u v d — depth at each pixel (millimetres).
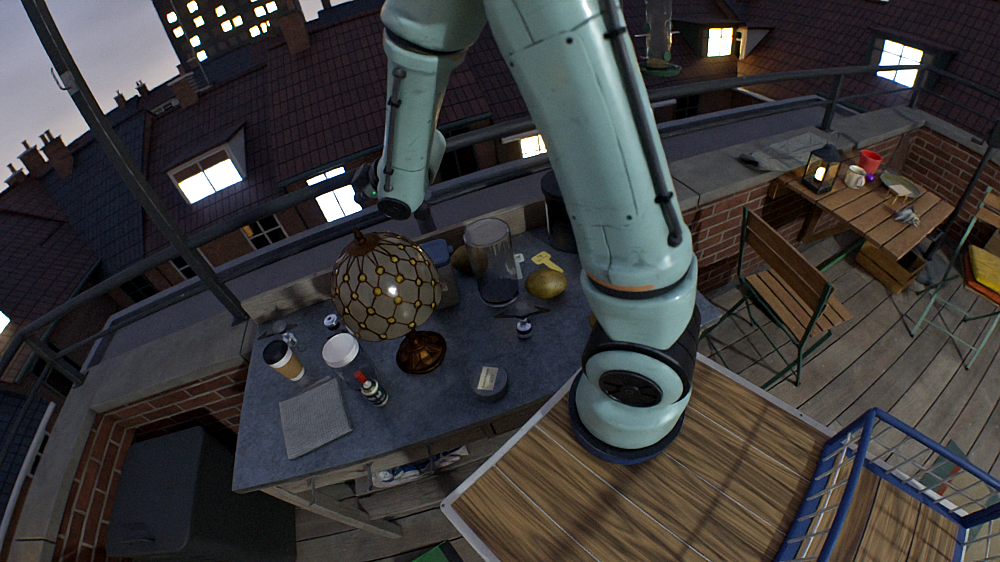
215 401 1137
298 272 2644
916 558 216
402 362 746
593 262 283
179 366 1007
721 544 337
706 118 3296
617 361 326
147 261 880
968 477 698
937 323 1226
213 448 988
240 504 993
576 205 262
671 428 410
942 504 247
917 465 266
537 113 229
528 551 387
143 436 1137
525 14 180
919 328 1253
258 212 928
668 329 288
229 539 857
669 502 395
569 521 406
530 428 518
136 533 694
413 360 734
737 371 1431
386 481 1063
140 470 863
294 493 705
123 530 697
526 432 514
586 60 183
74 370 1007
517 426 764
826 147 1040
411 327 579
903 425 271
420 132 350
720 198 1269
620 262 267
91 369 1079
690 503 386
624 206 235
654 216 236
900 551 232
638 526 382
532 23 182
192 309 2580
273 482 591
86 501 753
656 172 217
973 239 1344
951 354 1083
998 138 830
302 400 714
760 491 368
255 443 656
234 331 1090
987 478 178
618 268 266
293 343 835
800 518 314
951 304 1176
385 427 653
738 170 1267
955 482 718
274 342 729
